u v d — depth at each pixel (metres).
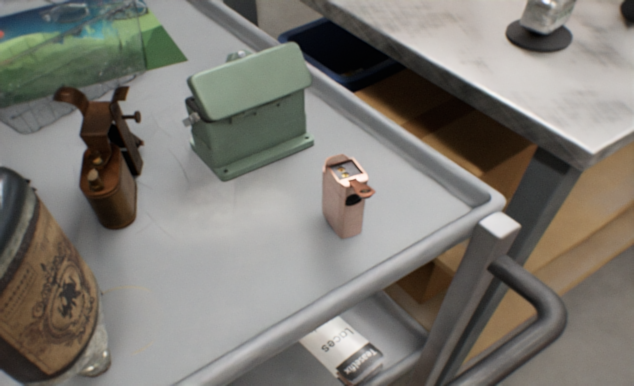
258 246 0.470
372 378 0.738
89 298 0.338
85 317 0.331
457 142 0.830
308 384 0.734
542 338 0.432
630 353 1.261
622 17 0.647
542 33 0.591
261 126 0.506
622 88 0.559
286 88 0.472
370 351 0.715
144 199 0.507
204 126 0.475
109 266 0.458
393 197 0.505
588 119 0.528
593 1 0.671
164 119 0.581
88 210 0.499
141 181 0.522
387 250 0.465
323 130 0.567
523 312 1.186
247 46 0.668
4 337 0.262
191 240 0.475
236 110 0.457
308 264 0.457
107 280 0.449
